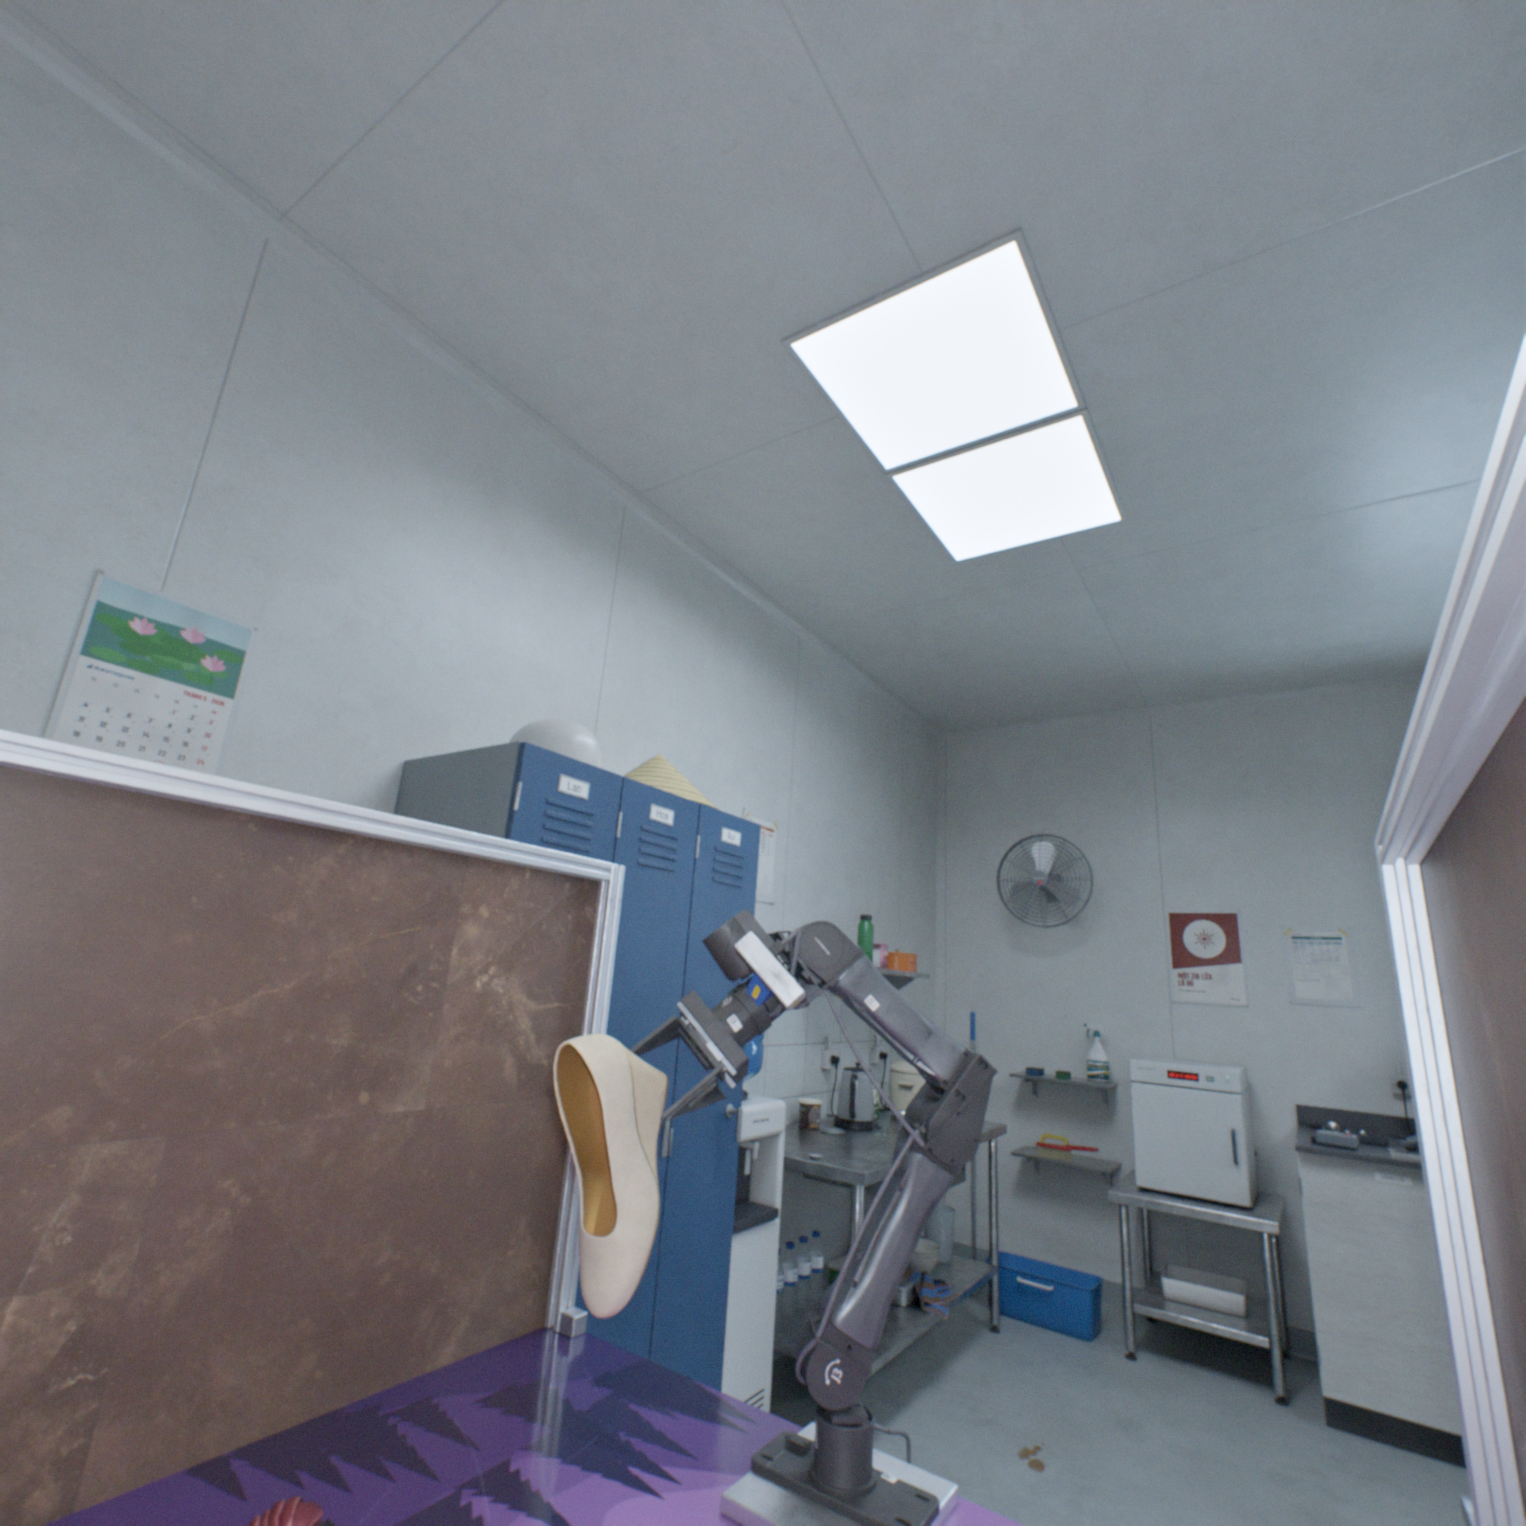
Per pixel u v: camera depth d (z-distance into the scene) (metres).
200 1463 0.808
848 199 1.607
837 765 3.755
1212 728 4.032
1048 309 1.819
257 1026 0.891
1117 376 2.011
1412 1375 2.565
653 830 1.954
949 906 4.561
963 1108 0.883
